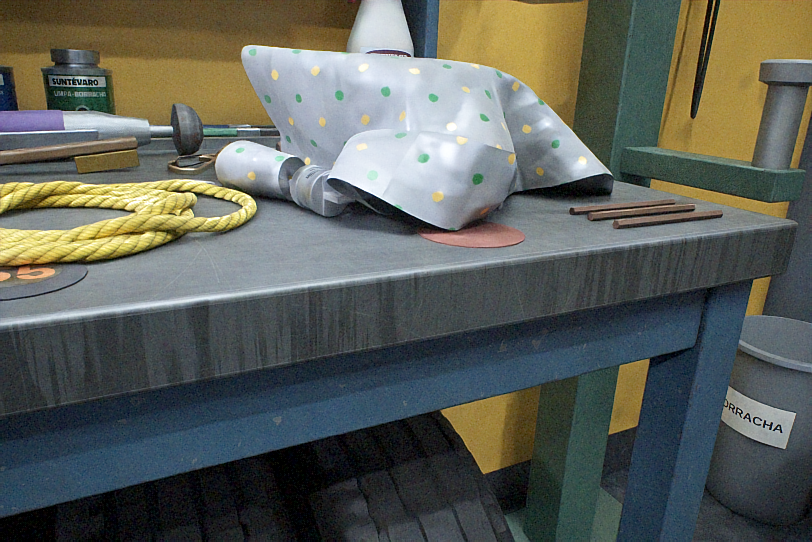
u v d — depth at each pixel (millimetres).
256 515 536
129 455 277
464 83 390
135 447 277
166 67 803
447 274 297
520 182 475
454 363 350
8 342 217
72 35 745
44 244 273
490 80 414
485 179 339
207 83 832
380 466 601
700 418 478
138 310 235
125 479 279
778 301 1596
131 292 246
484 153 334
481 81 404
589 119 979
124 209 379
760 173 760
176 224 308
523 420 1333
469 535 571
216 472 561
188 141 586
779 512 1365
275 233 342
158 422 278
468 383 360
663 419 491
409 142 350
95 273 267
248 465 575
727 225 403
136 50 781
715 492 1456
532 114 450
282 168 443
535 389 1320
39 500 264
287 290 262
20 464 256
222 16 815
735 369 1354
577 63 1107
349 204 423
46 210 374
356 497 570
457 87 384
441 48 975
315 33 878
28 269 261
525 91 448
